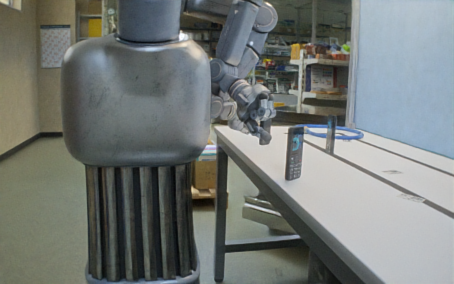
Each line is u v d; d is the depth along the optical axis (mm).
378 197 737
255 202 2215
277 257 2065
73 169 3768
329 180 858
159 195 816
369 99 1640
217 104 1022
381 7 1493
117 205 814
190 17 10683
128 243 823
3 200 2750
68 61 697
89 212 834
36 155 4331
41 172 3602
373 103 1602
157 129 739
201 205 2880
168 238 841
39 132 5548
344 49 3264
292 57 3418
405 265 456
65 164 3958
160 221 829
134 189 824
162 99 727
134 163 772
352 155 1141
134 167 813
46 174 3540
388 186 814
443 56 1154
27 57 4892
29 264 1834
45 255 1948
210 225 2501
